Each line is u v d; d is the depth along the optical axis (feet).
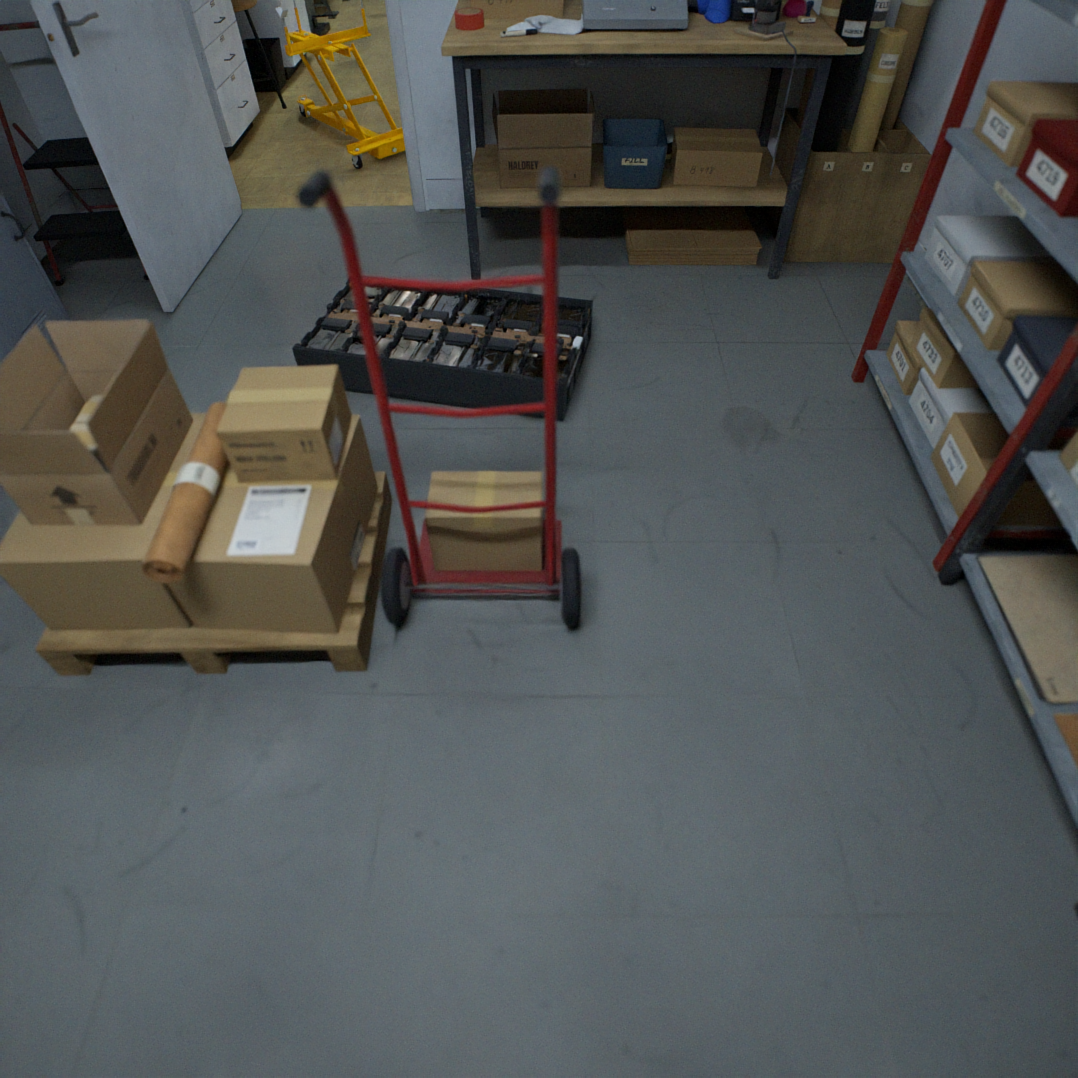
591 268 10.196
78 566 5.185
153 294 9.983
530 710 5.745
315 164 12.786
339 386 5.748
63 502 5.172
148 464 5.431
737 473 7.454
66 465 4.874
